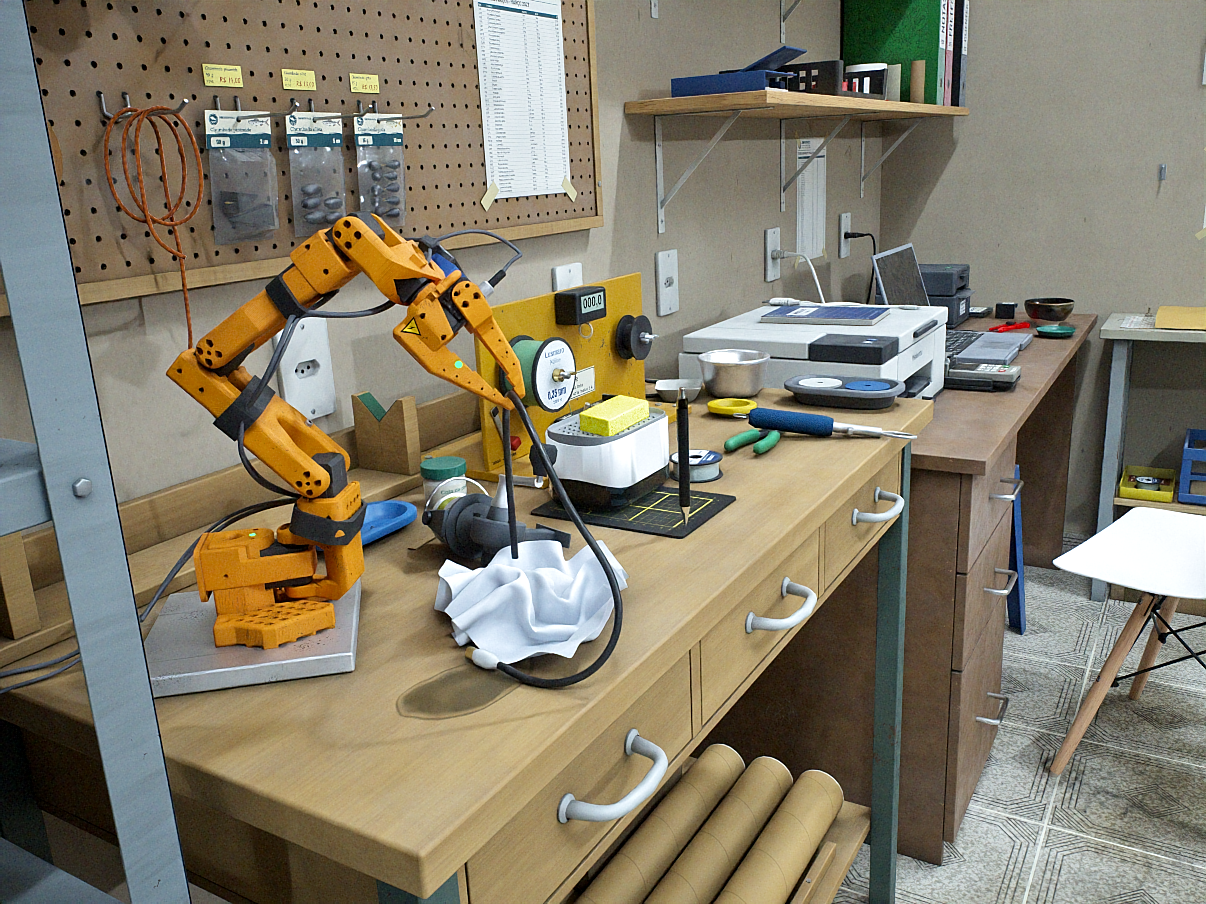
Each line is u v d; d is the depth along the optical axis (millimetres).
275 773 622
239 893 740
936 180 2935
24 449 538
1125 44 2613
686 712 892
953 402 1887
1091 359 2843
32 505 498
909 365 1731
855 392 1402
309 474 748
